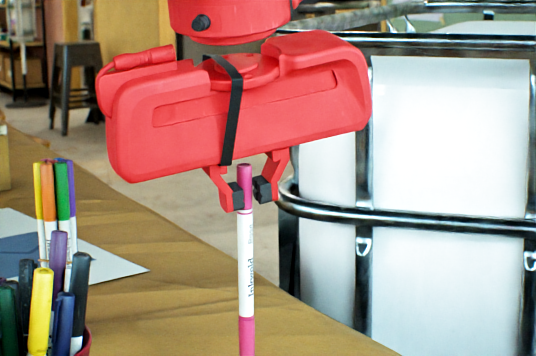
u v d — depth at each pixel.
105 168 6.320
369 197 1.279
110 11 7.736
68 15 8.955
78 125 8.046
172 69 0.695
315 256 1.363
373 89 1.295
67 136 7.536
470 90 1.250
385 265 1.304
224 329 1.029
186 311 1.084
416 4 2.123
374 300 1.320
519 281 1.242
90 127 7.934
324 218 1.290
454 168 1.244
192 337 1.008
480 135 1.230
